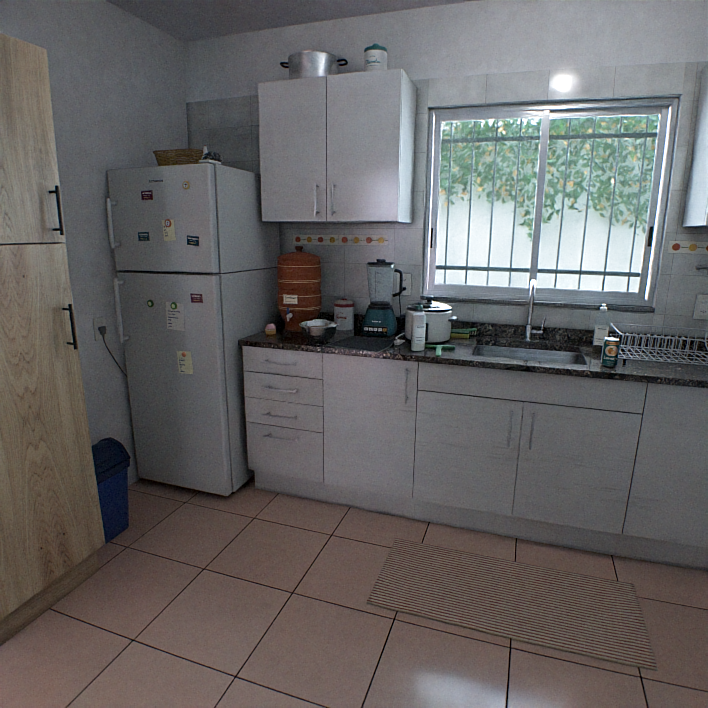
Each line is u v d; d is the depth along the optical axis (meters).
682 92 2.160
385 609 1.899
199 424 2.588
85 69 2.279
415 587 2.014
